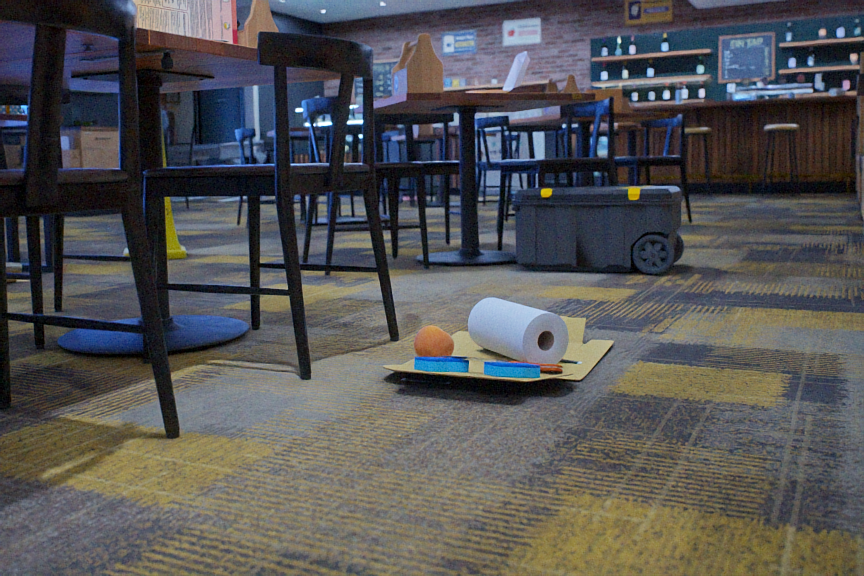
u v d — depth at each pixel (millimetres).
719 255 3965
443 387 1763
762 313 2494
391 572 971
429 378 1839
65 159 8481
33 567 1005
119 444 1448
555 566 975
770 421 1485
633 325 2363
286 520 1120
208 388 1801
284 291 1872
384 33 14882
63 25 1246
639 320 2434
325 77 2448
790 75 12004
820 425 1456
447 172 4323
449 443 1411
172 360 2073
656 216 3331
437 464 1314
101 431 1523
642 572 956
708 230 5303
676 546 1018
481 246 4659
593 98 3677
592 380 1789
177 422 1474
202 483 1259
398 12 14550
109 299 3079
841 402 1587
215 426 1535
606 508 1133
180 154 11496
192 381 1864
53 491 1243
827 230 5102
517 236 3591
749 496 1161
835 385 1704
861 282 3039
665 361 1939
